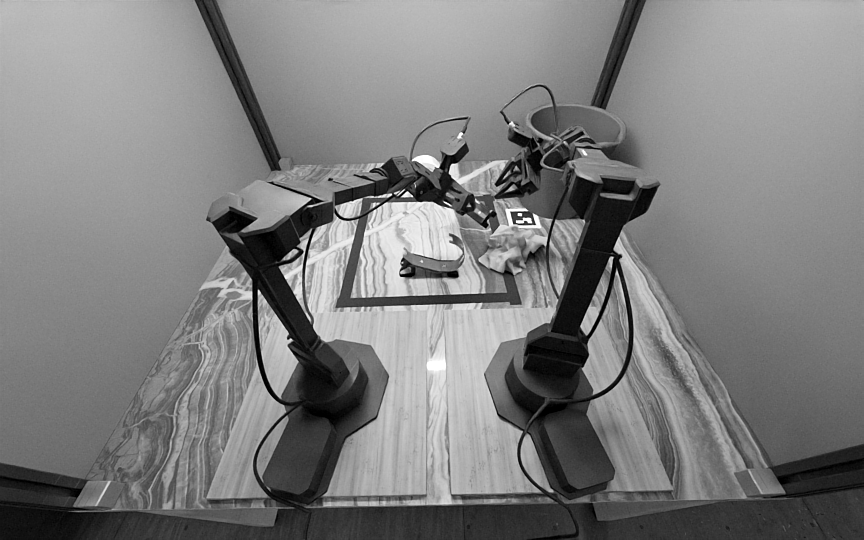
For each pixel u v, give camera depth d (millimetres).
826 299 485
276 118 1139
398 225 1019
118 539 1100
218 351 735
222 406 652
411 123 1158
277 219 330
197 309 815
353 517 1128
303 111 1122
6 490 439
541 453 569
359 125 1161
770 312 567
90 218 591
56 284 535
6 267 474
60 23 550
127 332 656
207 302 829
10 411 475
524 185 707
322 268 902
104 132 619
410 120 1150
